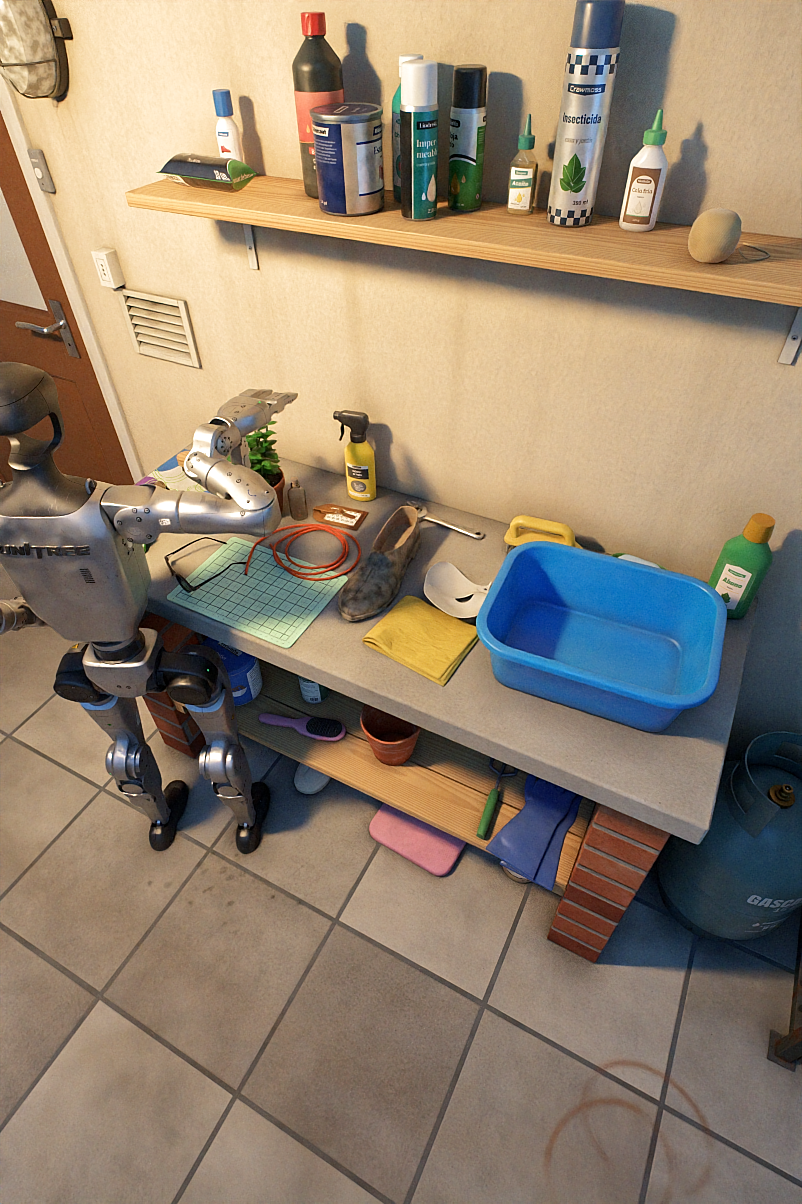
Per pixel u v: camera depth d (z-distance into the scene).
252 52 1.099
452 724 1.106
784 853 1.303
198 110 1.208
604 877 1.289
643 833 1.133
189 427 1.791
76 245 1.561
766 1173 1.300
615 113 0.924
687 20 0.831
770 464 1.130
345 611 1.257
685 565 1.336
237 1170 1.319
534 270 1.109
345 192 1.000
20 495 0.984
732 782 1.395
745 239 0.913
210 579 1.320
